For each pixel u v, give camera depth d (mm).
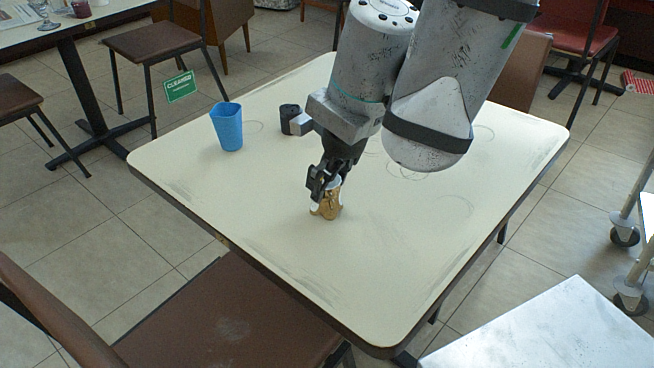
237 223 859
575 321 634
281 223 855
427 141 497
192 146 1063
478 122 1104
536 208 1936
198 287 1107
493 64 449
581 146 2273
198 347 982
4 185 2175
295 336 995
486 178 938
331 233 831
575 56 2138
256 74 3012
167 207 2015
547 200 1972
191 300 1078
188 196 924
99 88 2931
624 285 1449
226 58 3225
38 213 2011
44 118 1932
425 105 476
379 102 642
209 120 1151
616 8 2756
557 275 1658
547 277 1653
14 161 2327
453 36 431
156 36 2386
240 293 1089
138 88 2912
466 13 412
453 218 851
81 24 1740
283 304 1061
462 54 438
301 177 960
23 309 749
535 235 1815
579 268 1679
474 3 399
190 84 1024
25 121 2638
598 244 1767
